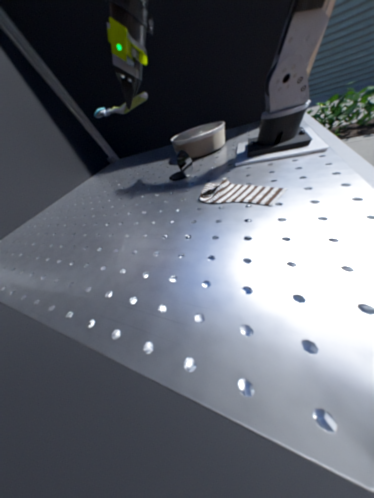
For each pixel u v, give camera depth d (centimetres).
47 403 8.3
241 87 49.3
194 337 13.3
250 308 13.7
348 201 18.8
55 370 11.1
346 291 12.5
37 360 11.8
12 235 47.9
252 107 53.9
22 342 14.0
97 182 64.1
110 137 75.7
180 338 13.6
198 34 40.8
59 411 8.0
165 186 39.3
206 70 47.0
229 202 26.0
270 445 8.3
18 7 41.8
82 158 70.7
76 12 40.9
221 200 26.3
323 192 21.1
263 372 10.6
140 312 16.5
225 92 51.2
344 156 26.0
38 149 55.2
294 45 20.5
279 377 10.2
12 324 17.4
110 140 77.4
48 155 58.2
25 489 5.0
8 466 5.5
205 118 59.9
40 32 45.6
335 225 17.0
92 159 75.5
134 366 13.1
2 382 9.2
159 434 7.8
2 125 46.5
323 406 8.9
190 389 11.1
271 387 10.0
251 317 13.1
